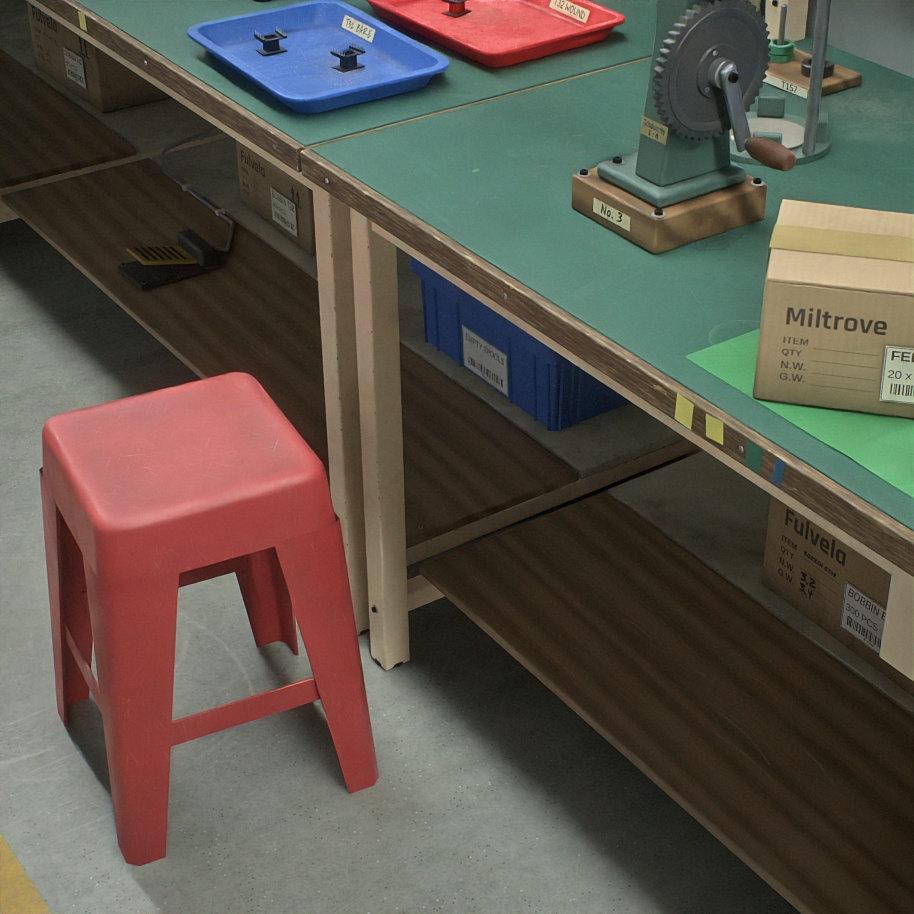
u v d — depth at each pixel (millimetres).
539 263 1750
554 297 1688
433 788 2195
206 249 3113
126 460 1993
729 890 2047
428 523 2466
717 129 1746
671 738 2084
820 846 1933
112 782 2072
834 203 1864
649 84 1745
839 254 1487
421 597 2370
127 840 2075
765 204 1822
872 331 1456
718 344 1605
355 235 2060
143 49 2290
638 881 2060
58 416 2073
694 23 1665
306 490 1963
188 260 3116
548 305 1675
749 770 2036
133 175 3502
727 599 2311
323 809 2166
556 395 2630
